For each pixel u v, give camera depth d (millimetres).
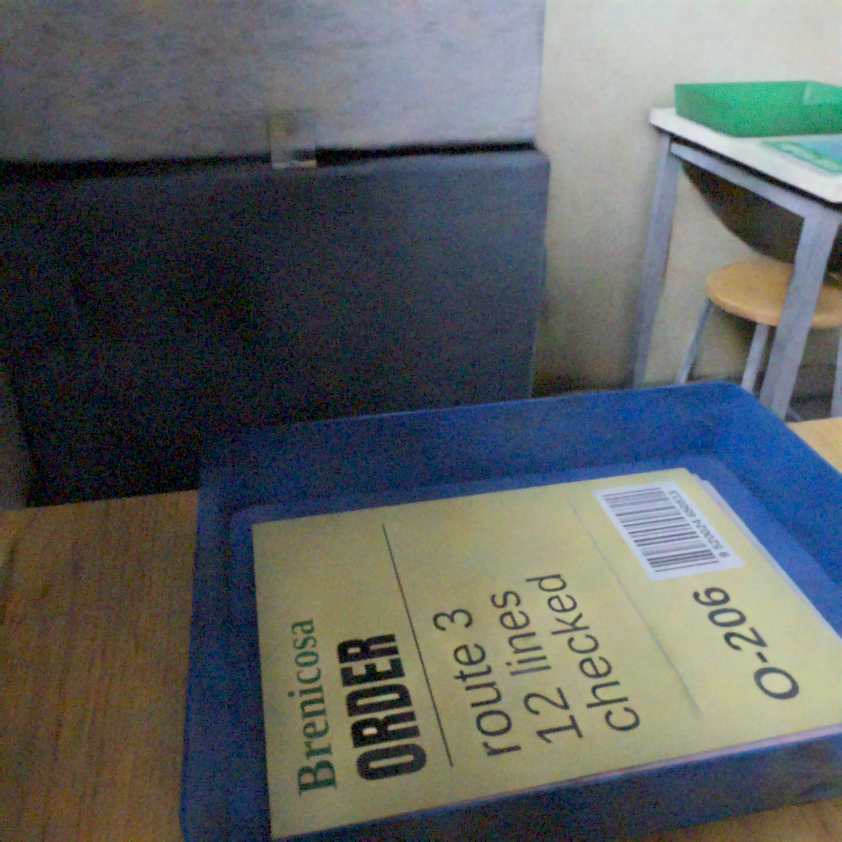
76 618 401
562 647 376
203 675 317
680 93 1526
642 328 1837
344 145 552
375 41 521
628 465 511
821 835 304
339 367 620
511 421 484
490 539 443
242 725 343
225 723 334
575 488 485
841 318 1439
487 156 574
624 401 494
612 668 365
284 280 576
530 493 480
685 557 431
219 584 389
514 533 448
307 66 521
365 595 405
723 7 1563
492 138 569
